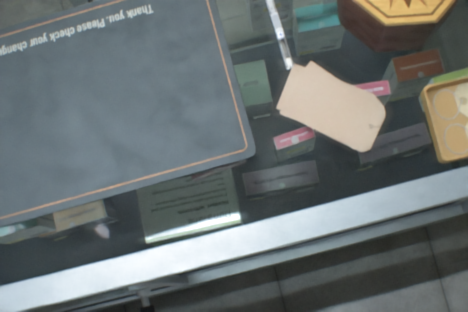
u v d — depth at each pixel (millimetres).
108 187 911
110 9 957
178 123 921
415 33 859
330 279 1775
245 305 1776
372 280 1768
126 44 946
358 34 914
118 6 957
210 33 941
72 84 940
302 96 912
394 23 827
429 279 1760
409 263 1770
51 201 912
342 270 1778
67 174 917
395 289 1761
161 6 953
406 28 839
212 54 936
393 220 1470
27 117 935
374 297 1760
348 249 1786
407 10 829
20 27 960
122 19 953
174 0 953
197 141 915
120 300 1491
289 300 1772
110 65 942
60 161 921
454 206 1483
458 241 1773
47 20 960
